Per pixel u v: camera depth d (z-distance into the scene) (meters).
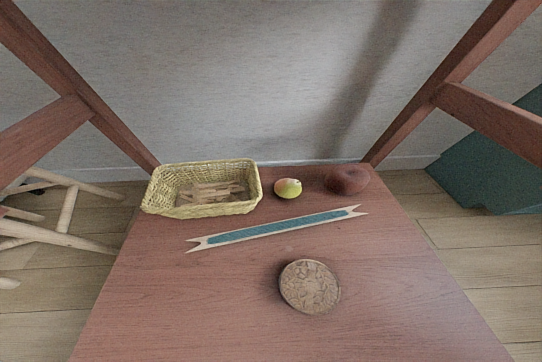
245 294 0.309
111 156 0.603
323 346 0.262
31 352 0.382
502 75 0.408
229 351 0.260
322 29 0.316
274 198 0.452
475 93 0.282
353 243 0.368
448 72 0.306
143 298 0.308
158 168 0.403
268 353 0.258
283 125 0.513
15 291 0.462
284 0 0.280
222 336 0.272
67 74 0.287
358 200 0.443
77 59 0.340
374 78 0.400
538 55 0.372
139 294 0.312
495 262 0.491
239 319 0.286
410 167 0.733
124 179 0.716
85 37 0.311
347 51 0.349
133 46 0.326
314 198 0.449
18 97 0.403
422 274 0.326
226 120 0.488
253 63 0.361
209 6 0.283
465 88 0.297
